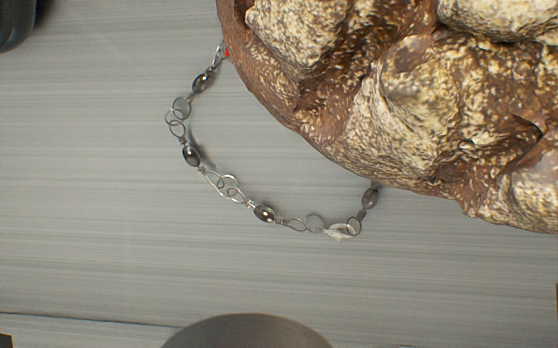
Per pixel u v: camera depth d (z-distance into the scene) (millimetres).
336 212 332
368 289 338
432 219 320
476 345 331
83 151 360
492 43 188
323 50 201
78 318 391
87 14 338
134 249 368
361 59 206
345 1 193
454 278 325
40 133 364
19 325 391
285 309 354
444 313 331
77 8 339
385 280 335
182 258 362
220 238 353
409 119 191
